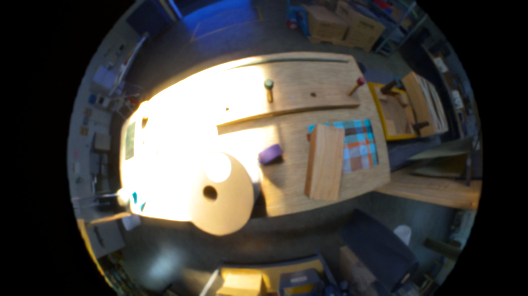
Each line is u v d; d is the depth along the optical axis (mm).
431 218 1178
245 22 1504
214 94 448
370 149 424
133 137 446
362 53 1426
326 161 335
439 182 186
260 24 1489
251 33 1469
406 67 1425
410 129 494
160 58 1517
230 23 1516
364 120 432
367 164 420
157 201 423
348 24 1005
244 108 408
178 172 430
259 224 1286
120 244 1040
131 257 1197
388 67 1410
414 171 367
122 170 438
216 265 1247
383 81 634
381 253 578
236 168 257
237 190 254
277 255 1256
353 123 431
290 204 417
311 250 1253
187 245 1269
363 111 435
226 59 1432
